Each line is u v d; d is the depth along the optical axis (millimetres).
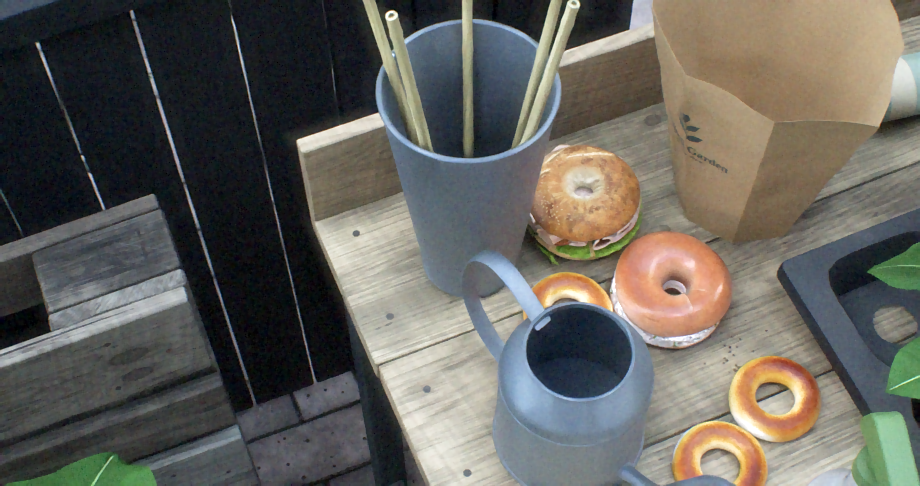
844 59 1285
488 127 1266
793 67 1338
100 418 1471
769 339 1298
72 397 1390
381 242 1366
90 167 1526
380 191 1382
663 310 1261
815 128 1133
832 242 1292
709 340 1299
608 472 1180
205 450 1604
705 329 1277
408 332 1310
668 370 1282
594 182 1334
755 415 1230
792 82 1351
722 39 1326
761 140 1154
